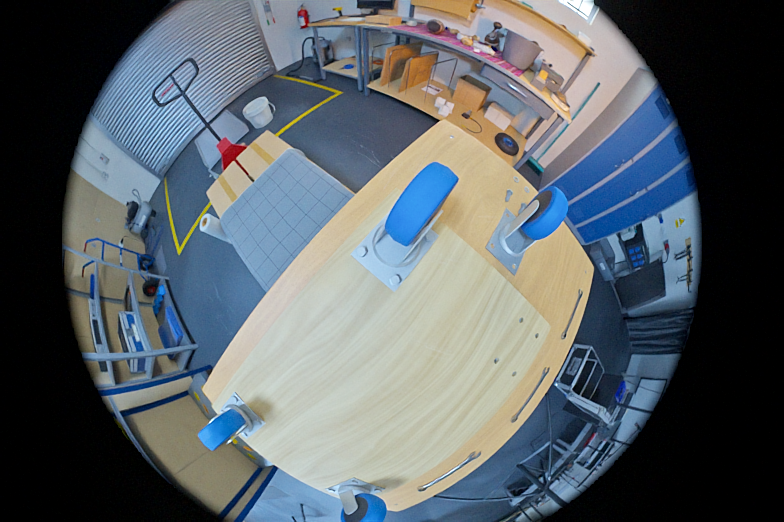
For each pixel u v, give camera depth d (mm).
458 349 225
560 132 954
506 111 1269
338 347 224
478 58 655
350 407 198
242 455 494
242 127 1507
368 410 198
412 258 243
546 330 228
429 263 258
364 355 223
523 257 283
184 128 1313
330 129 1485
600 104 431
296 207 669
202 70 891
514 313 238
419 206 149
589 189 856
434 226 272
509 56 607
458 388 208
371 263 253
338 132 1473
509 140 1264
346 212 296
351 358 221
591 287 1136
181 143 1421
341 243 282
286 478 562
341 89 1695
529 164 1429
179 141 1367
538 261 282
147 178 1109
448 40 685
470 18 657
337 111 1564
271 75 1955
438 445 174
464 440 174
